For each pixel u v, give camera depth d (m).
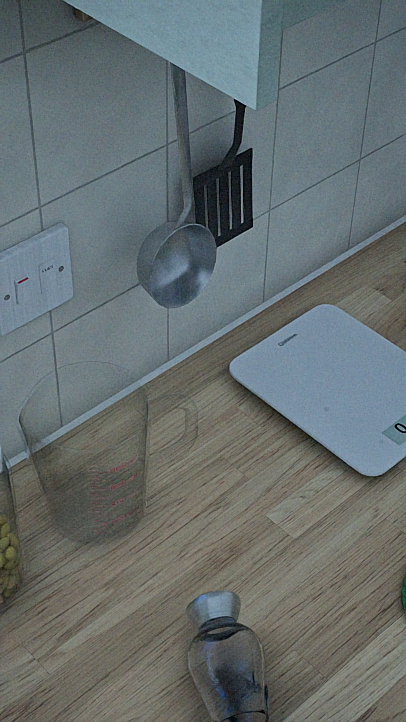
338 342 1.294
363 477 1.175
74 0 0.770
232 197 1.162
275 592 1.071
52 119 0.967
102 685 0.998
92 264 1.104
